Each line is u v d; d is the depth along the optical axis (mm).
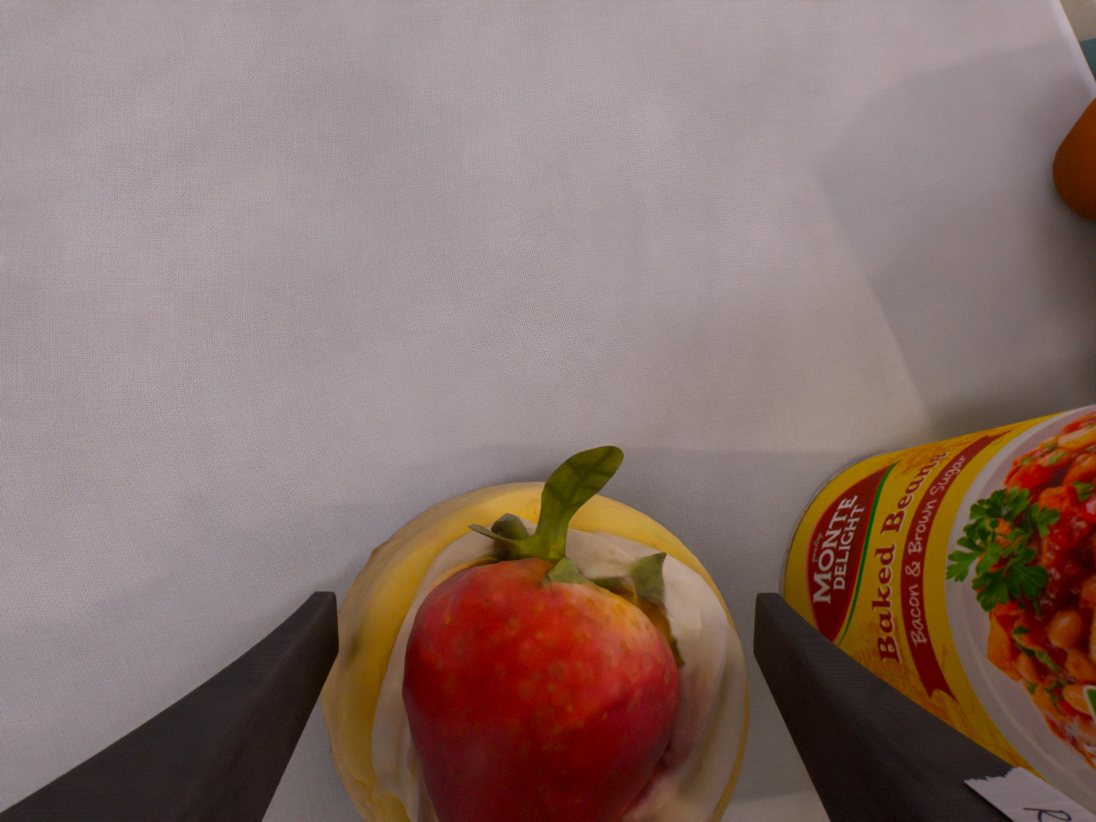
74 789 81
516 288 194
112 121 181
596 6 216
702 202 210
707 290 203
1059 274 231
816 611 177
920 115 233
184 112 185
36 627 157
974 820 76
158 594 163
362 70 195
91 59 183
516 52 208
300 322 181
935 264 223
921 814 78
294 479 173
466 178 197
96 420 166
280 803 160
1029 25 249
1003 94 241
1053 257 232
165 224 179
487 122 202
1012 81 243
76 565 161
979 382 215
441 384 185
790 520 196
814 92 226
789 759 185
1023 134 239
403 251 190
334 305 184
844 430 205
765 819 181
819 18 232
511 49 207
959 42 242
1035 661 121
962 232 227
